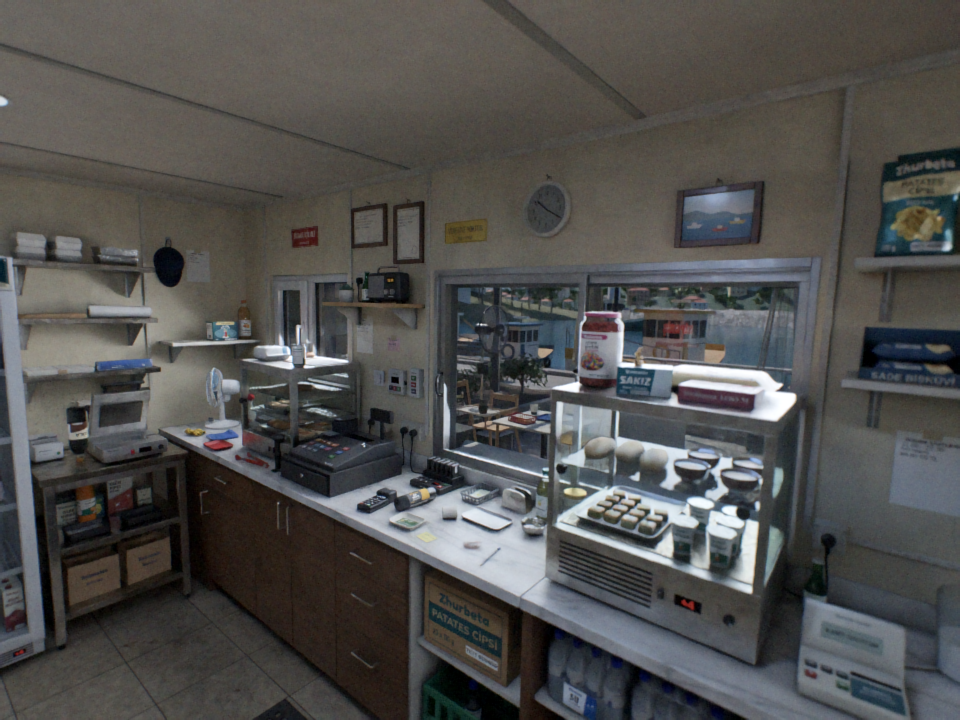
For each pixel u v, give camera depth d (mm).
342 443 2448
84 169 2631
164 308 3259
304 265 3154
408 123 1846
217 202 3434
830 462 1485
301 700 2226
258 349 2817
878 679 1127
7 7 1155
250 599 2680
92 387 2997
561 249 1996
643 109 1666
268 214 3380
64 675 2340
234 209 3532
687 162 1672
